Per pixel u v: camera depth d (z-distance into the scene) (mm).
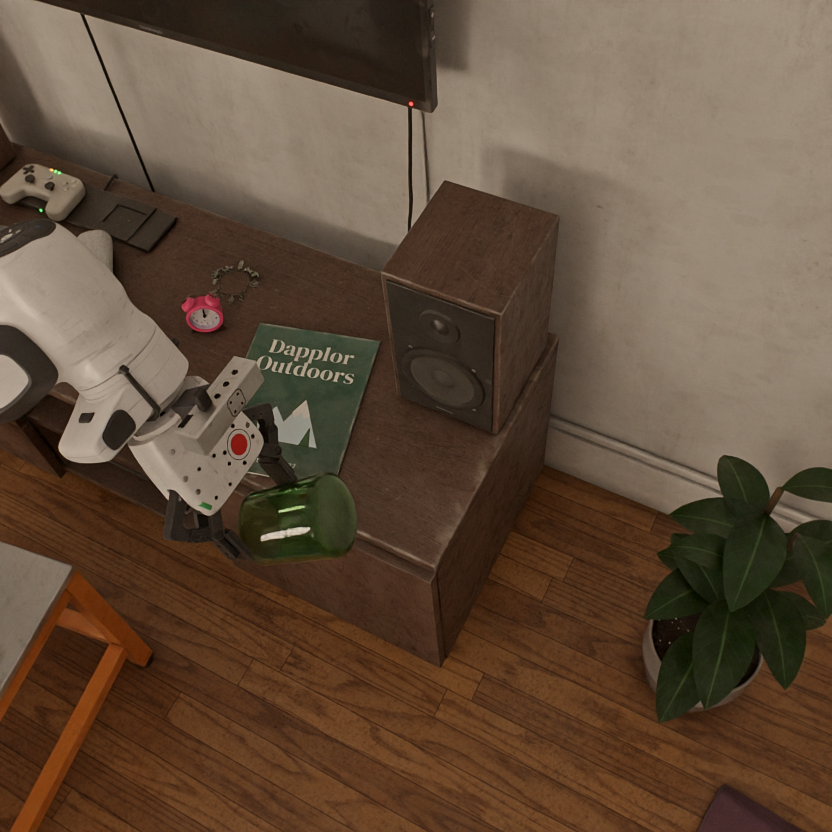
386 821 1529
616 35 1055
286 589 1639
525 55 1138
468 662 1668
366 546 1273
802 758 1536
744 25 972
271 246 1575
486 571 1604
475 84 1212
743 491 1248
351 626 1723
